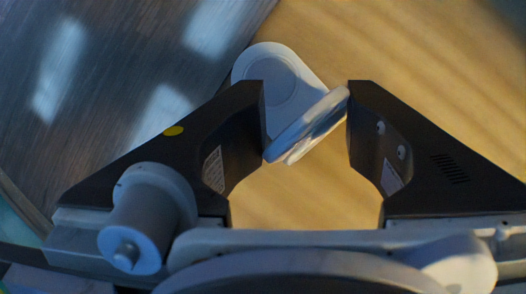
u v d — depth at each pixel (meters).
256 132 0.130
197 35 0.203
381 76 0.189
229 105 0.123
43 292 0.067
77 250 0.071
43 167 0.225
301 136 0.137
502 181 0.078
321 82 0.191
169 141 0.104
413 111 0.113
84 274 0.072
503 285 0.062
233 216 0.205
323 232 0.053
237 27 0.199
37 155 0.226
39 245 1.263
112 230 0.059
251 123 0.126
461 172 0.083
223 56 0.201
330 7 0.193
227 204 0.079
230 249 0.053
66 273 0.072
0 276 0.078
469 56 0.180
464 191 0.077
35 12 0.226
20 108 0.229
